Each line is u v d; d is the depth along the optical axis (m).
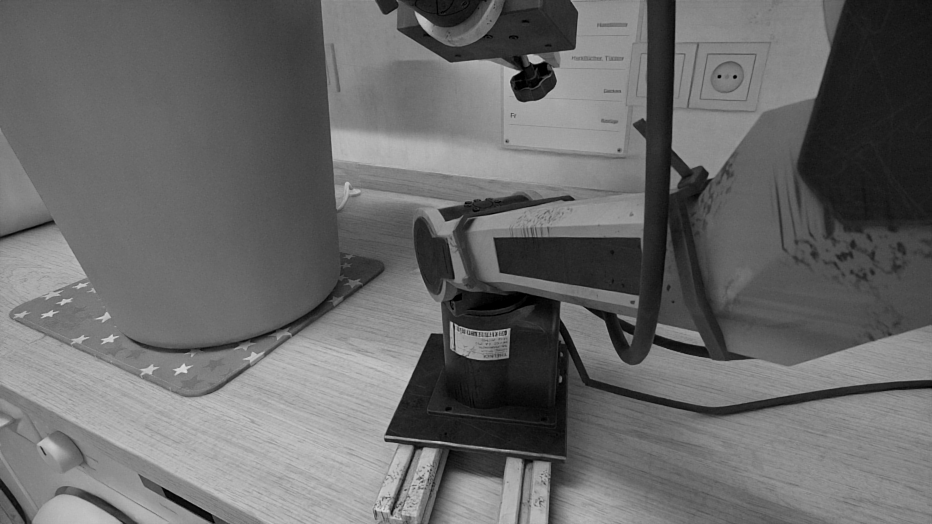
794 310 0.103
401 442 0.338
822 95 0.078
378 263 0.652
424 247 0.314
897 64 0.068
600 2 0.667
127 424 0.404
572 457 0.364
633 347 0.158
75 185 0.386
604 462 0.359
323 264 0.534
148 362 0.471
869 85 0.072
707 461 0.357
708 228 0.122
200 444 0.383
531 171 0.821
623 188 0.766
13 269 0.671
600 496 0.334
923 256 0.073
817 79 0.605
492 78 0.782
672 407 0.382
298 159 0.459
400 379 0.447
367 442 0.381
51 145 0.370
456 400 0.363
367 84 0.887
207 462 0.367
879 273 0.081
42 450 0.526
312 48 0.451
